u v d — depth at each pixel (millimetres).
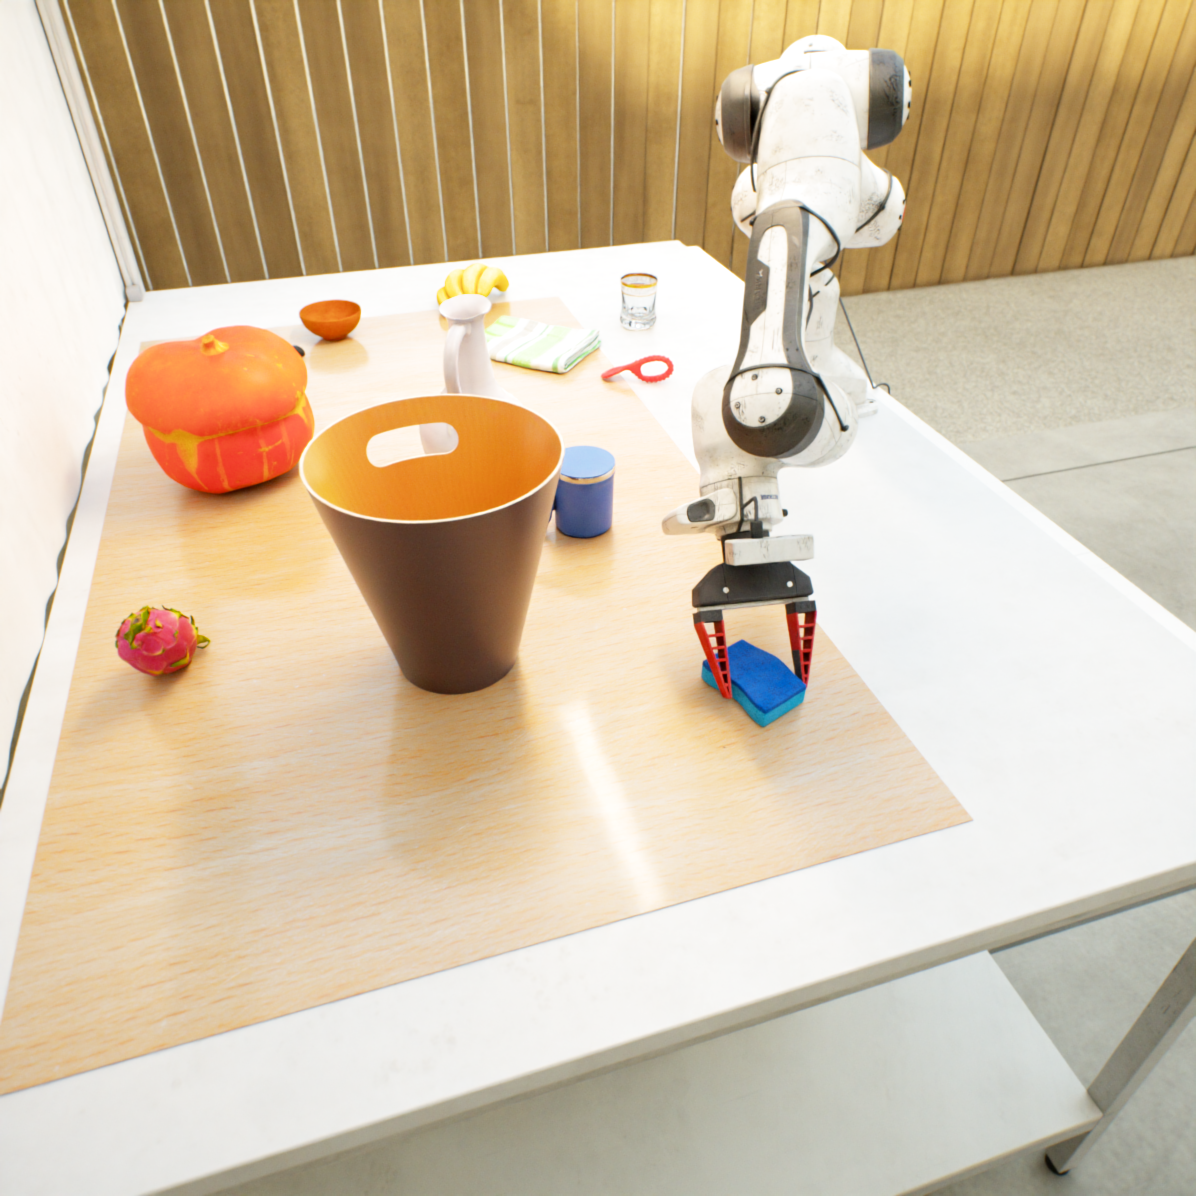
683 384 1657
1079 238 4921
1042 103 4400
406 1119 679
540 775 925
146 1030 718
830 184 927
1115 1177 1459
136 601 1150
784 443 880
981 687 1030
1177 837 867
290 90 3446
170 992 743
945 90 4210
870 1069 1367
